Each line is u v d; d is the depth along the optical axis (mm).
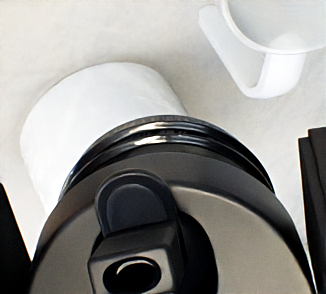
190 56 422
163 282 143
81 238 170
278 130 484
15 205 443
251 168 198
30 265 191
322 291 168
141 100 387
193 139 194
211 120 458
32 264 176
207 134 201
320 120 493
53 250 171
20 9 365
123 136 200
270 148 492
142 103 388
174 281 143
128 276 155
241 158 197
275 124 480
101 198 162
